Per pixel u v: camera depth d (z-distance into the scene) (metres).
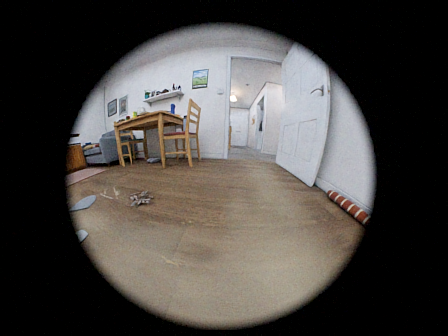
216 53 0.981
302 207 0.499
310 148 0.763
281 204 0.548
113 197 0.487
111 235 0.245
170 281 0.172
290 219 0.419
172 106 1.177
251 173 1.085
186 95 1.361
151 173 0.983
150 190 0.645
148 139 1.739
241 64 1.434
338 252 0.183
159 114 0.881
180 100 1.402
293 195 0.642
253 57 0.951
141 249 0.243
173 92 1.218
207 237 0.347
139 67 1.051
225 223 0.423
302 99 0.747
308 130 0.762
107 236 0.233
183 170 1.106
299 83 0.709
